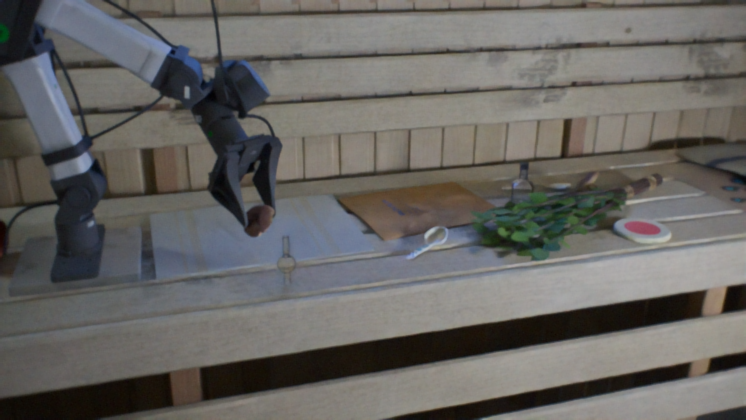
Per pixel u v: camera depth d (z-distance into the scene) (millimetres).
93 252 1151
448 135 1681
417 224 1336
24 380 980
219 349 1051
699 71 1769
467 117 1628
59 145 1076
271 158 1080
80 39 1024
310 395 1133
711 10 1714
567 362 1271
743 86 1826
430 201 1442
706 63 1766
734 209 1442
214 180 1066
